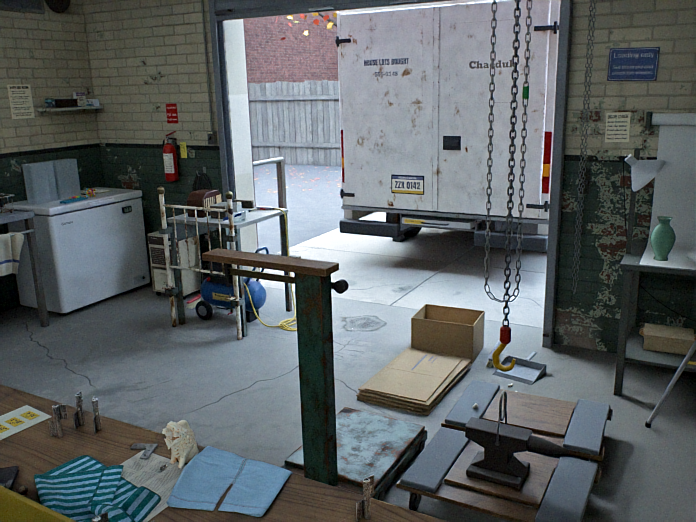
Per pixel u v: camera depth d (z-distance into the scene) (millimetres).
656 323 3956
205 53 5053
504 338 2499
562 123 3860
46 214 4826
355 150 6008
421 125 5643
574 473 2637
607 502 2674
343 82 5904
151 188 5714
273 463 3015
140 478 1427
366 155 5966
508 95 5228
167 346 4423
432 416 3400
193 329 4722
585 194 3976
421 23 5432
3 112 5062
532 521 2395
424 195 5783
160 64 5338
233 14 4794
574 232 4064
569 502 2457
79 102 5552
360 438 3017
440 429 2998
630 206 3495
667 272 3279
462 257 6461
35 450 1553
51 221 4836
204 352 4305
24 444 1580
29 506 1121
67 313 5116
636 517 2578
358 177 6059
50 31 5346
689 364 3416
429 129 5616
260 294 4772
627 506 2645
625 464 2933
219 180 5326
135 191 5515
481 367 3966
